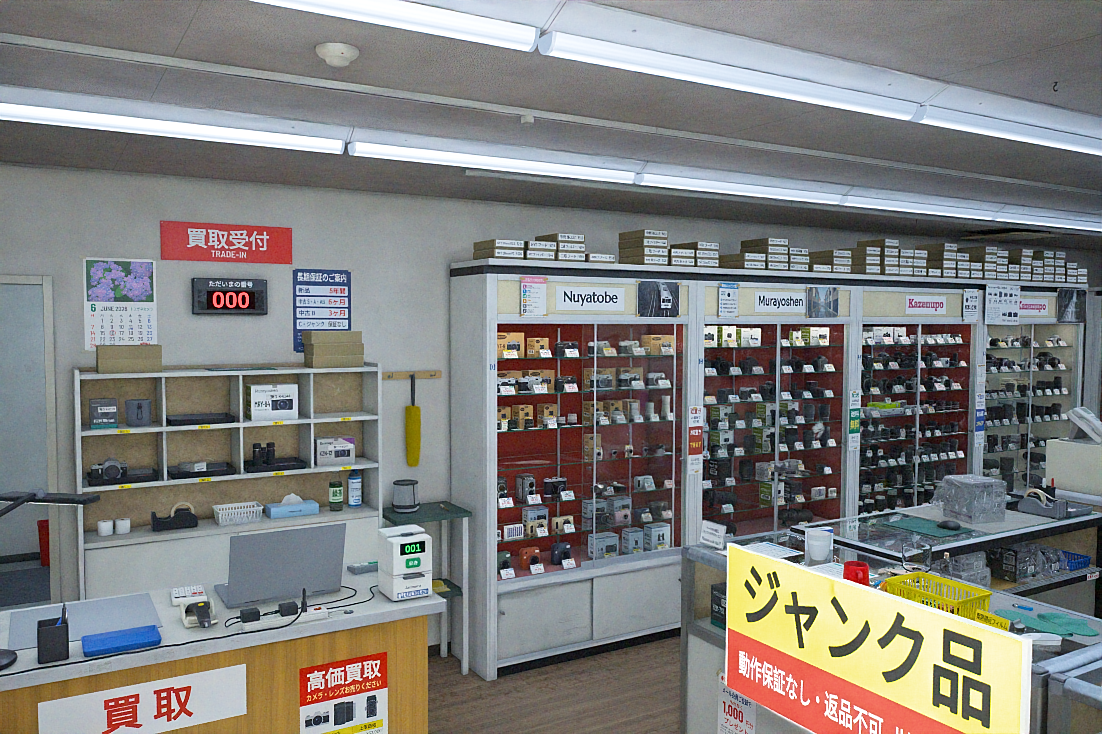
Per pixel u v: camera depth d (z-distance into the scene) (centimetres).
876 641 100.5
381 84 246.6
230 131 284.2
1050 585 401.5
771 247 533.6
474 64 227.0
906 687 97.2
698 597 367.4
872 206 443.9
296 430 438.0
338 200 444.4
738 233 581.7
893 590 290.5
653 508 517.0
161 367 385.9
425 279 470.3
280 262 430.7
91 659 239.1
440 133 311.0
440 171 390.5
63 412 386.6
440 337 476.3
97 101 260.8
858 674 102.9
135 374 377.8
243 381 423.9
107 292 393.1
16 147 339.6
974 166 373.6
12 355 658.9
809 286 552.5
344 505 449.5
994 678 88.2
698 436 512.1
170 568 389.8
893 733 98.8
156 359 384.7
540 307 453.8
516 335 460.4
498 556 464.3
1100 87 247.5
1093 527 430.8
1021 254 664.3
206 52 217.7
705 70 209.6
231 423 399.1
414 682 302.4
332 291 444.9
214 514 414.3
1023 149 336.6
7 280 372.8
